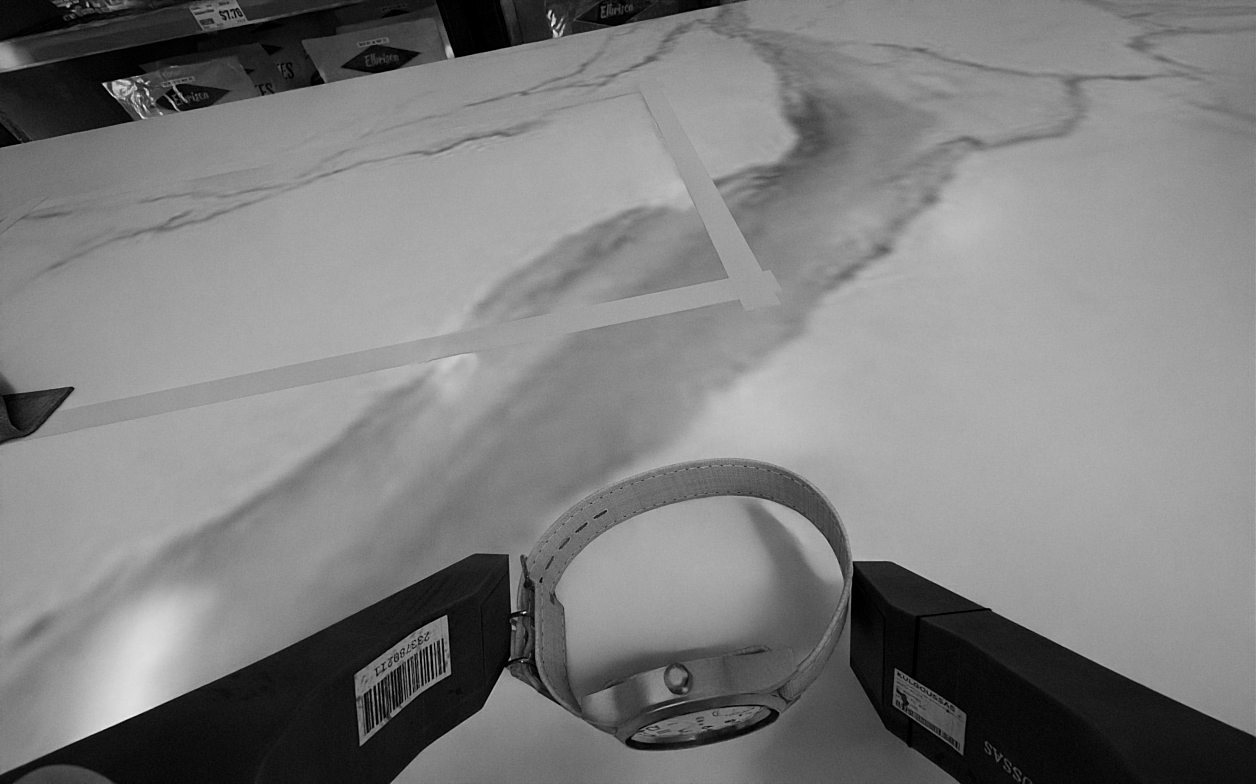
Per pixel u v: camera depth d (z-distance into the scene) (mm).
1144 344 168
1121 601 121
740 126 314
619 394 184
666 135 319
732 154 292
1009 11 382
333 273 264
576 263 241
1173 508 133
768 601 131
